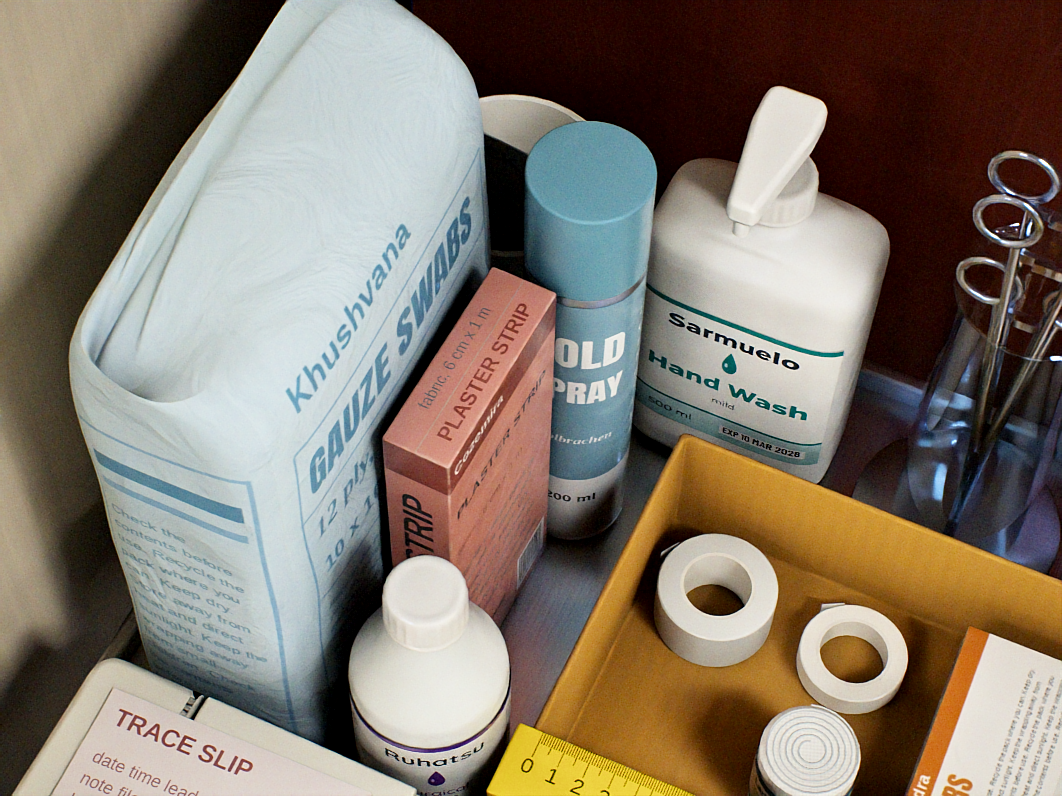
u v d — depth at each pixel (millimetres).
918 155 902
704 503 905
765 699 880
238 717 792
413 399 740
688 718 875
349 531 758
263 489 680
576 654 818
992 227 917
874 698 866
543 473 859
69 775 778
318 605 763
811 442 897
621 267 761
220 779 778
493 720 774
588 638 827
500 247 881
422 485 744
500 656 770
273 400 660
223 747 785
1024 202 712
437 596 728
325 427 691
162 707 794
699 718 875
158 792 775
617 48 932
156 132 811
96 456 704
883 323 1002
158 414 655
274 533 703
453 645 746
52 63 717
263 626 755
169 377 659
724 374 879
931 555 860
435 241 733
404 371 747
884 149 909
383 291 700
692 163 854
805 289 820
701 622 870
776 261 821
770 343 848
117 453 692
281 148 690
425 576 732
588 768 785
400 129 707
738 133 941
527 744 790
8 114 702
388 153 703
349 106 703
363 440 735
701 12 892
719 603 904
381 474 766
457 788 801
